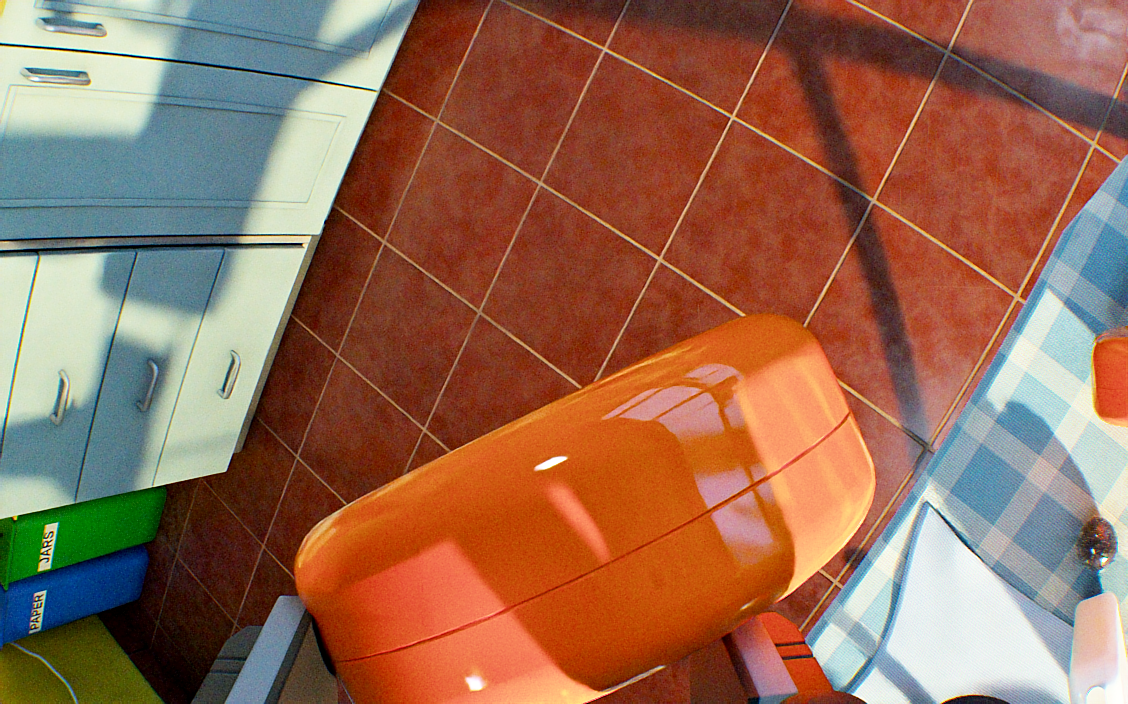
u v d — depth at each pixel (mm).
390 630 120
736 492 113
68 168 1291
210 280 1663
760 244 1403
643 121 1490
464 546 113
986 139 1176
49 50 1145
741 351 121
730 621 112
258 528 2136
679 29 1432
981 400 449
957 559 459
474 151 1685
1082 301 410
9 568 1994
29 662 2236
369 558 120
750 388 118
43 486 1617
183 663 2399
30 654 2161
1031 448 434
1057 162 1116
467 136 1690
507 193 1655
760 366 120
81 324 1486
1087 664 330
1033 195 1146
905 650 482
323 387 1964
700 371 117
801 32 1317
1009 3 1117
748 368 119
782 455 117
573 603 110
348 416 1929
